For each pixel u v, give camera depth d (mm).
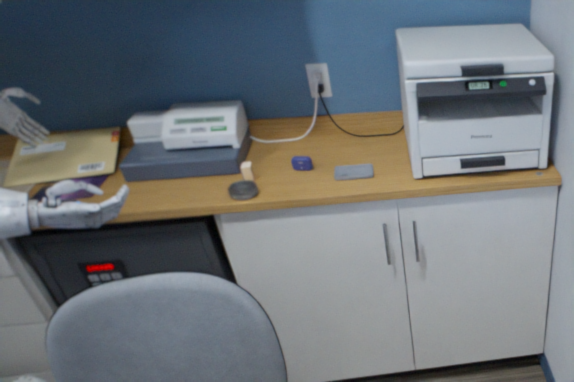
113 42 1733
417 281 1928
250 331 1166
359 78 1937
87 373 1094
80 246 1641
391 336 2061
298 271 1812
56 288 1707
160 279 1063
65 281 1700
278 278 1814
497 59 1554
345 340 2031
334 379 2141
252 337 1174
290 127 1978
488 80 1578
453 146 1685
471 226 1831
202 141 1742
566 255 1819
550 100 1654
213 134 1738
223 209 1615
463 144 1687
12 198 1056
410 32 1771
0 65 1714
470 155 1717
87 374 1095
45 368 1858
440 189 1708
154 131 1792
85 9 1668
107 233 1630
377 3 1805
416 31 1782
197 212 1606
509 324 2137
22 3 1630
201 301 1097
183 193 1659
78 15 1673
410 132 1634
